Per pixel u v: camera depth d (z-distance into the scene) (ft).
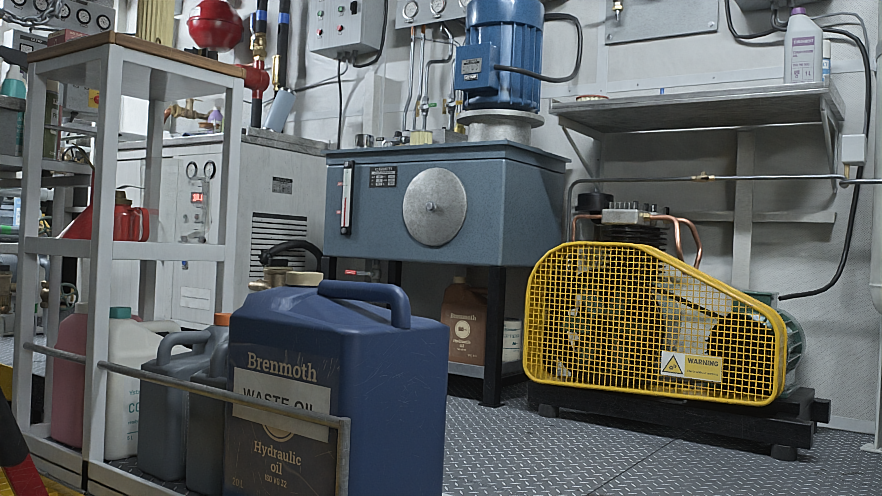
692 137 7.530
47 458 4.405
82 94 11.305
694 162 7.510
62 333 4.753
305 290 3.754
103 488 4.029
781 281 6.986
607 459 5.383
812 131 6.867
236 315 3.650
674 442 5.964
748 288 6.935
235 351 3.632
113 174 4.193
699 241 7.031
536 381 6.700
